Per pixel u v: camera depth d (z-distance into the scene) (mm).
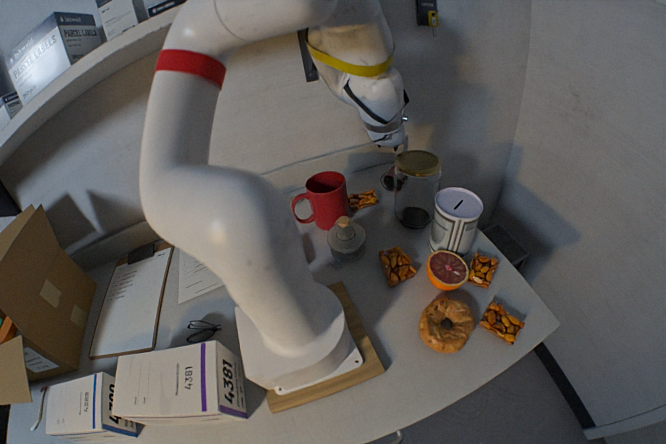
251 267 163
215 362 277
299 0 129
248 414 292
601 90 401
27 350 234
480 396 917
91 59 179
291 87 512
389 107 351
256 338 291
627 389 424
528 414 782
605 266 559
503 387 915
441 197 408
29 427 187
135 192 524
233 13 143
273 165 627
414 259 452
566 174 650
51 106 215
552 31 453
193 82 192
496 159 880
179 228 162
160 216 175
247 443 261
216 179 158
